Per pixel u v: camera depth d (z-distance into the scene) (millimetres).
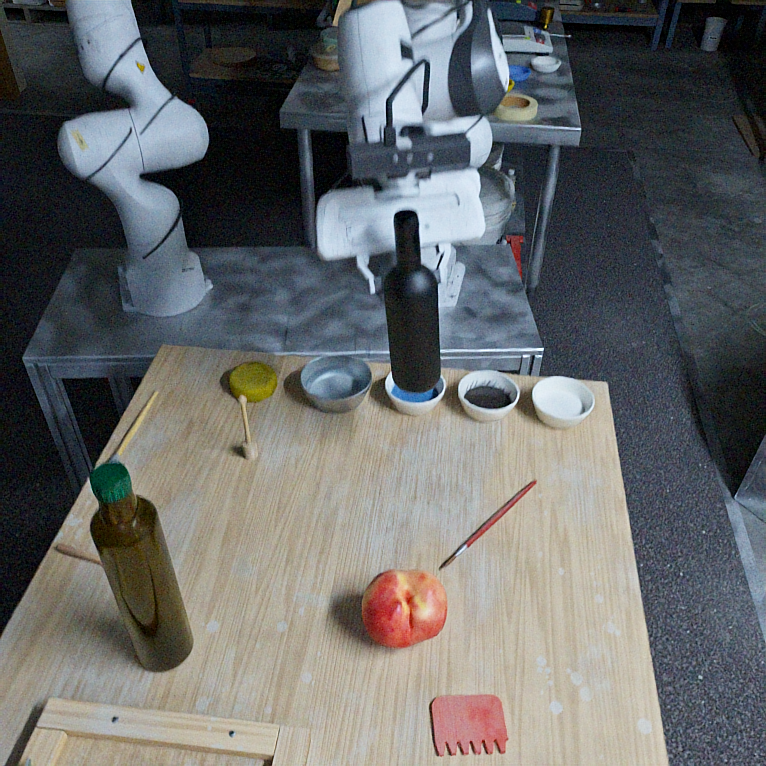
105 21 1276
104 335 1478
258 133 3975
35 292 2864
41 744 749
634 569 941
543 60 2174
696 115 4220
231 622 879
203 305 1557
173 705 805
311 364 1174
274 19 5253
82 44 1289
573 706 810
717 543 2034
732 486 2184
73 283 1610
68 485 2155
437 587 834
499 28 1325
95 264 1666
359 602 900
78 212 3323
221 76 3982
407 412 1134
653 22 4943
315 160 3746
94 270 1648
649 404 2442
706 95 4443
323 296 1587
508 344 1473
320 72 2115
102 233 3194
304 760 744
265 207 3383
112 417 2364
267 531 977
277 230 3234
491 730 785
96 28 1275
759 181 3627
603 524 993
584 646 862
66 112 4135
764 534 2058
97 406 2401
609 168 3719
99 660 842
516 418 1141
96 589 910
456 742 776
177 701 809
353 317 1533
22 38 5027
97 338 1470
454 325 1517
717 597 1909
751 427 2368
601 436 1114
